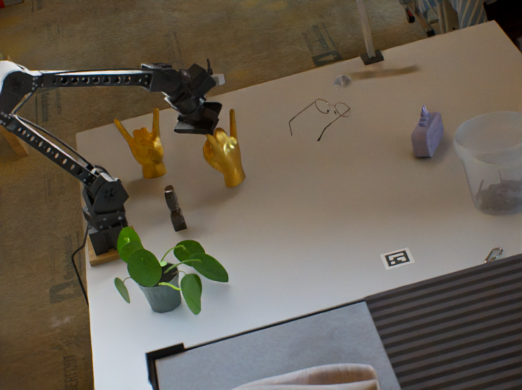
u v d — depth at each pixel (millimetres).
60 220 5391
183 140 3981
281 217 3497
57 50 6873
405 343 1265
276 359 1288
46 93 6454
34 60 6827
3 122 3241
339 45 6198
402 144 3679
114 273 3446
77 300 4872
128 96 6230
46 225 5382
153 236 3557
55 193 5591
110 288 3391
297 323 1329
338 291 3165
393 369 1237
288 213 3506
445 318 1283
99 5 7273
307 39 6330
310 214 3479
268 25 6565
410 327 1283
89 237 3589
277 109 4017
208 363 1306
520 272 1319
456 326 1270
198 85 3468
